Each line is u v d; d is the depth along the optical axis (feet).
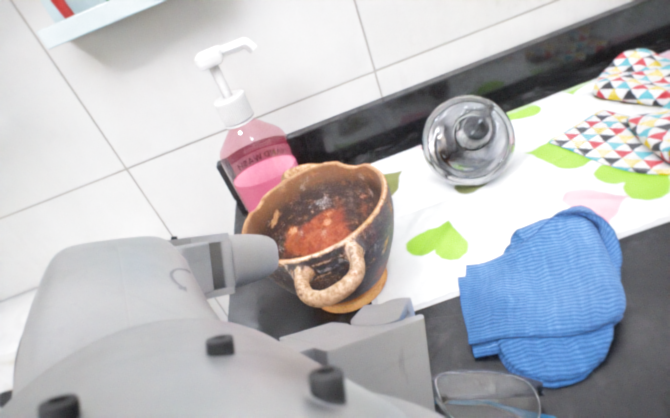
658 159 1.169
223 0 1.437
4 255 1.820
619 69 1.571
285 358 0.164
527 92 1.683
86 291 0.293
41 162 1.637
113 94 1.545
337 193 1.220
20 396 0.187
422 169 1.510
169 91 1.565
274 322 1.186
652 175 1.144
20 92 1.501
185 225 1.860
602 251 0.915
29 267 1.866
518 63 1.628
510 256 1.022
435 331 0.999
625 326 0.865
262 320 1.207
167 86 1.555
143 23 1.441
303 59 1.570
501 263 1.028
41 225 1.771
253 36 1.507
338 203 1.230
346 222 1.238
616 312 0.823
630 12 1.584
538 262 0.979
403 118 1.681
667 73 1.415
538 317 0.885
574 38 1.606
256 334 0.219
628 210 1.081
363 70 1.619
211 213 1.846
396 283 1.146
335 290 0.823
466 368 0.906
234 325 0.233
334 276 0.947
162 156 1.688
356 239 0.913
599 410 0.766
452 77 1.622
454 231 1.225
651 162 1.169
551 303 0.898
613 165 1.212
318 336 0.385
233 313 1.266
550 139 1.404
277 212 1.200
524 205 1.214
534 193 1.237
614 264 0.915
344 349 0.350
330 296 0.824
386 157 1.653
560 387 0.817
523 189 1.265
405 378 0.386
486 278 1.025
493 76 1.641
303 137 1.668
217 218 1.863
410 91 1.634
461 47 1.622
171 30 1.463
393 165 1.590
